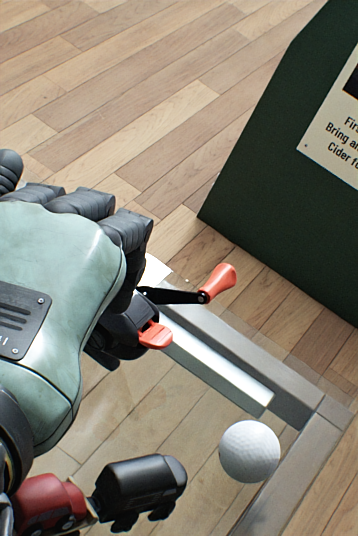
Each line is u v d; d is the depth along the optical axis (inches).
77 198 24.29
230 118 124.57
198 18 139.09
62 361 21.40
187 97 124.11
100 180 106.46
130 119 116.25
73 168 106.12
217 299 100.54
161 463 28.63
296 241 104.61
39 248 22.52
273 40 143.05
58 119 111.00
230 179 104.92
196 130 119.88
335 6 93.64
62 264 22.33
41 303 21.81
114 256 22.81
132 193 107.00
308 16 152.70
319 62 96.30
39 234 22.72
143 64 125.49
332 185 100.61
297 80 97.87
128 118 116.24
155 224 104.91
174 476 28.98
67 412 21.27
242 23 143.05
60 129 109.90
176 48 131.24
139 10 134.38
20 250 22.51
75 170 106.02
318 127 98.83
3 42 117.16
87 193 25.08
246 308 101.27
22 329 21.46
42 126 109.04
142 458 28.60
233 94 128.76
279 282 106.12
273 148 101.63
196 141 118.29
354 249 102.32
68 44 122.12
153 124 117.32
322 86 97.10
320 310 105.53
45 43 120.36
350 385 99.28
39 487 26.37
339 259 103.42
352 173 99.25
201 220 108.25
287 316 102.85
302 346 100.57
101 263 22.51
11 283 22.04
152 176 110.40
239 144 102.98
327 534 85.32
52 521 26.61
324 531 85.42
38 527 26.22
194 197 110.68
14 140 105.58
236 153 103.50
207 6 142.52
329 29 94.70
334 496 88.55
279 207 103.89
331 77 96.40
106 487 28.12
